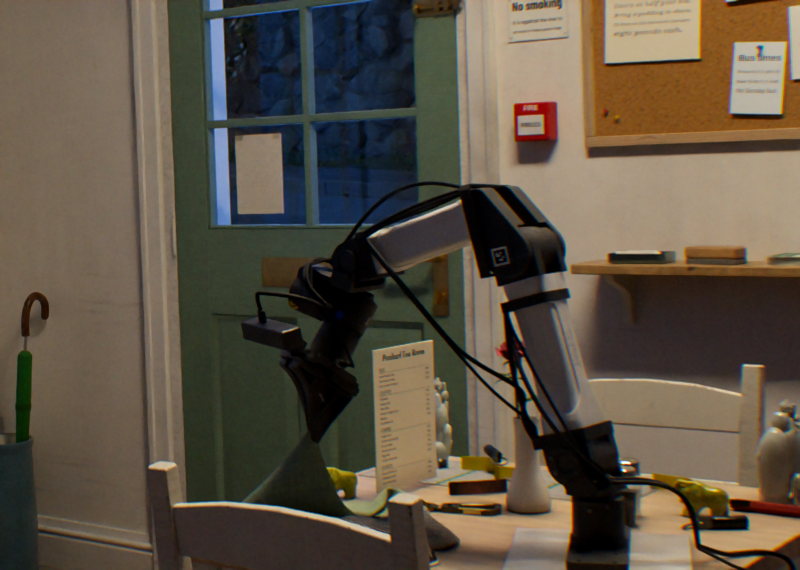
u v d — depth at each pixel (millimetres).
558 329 1951
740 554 1926
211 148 4303
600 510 1915
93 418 4641
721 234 3356
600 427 1943
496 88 3684
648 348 3481
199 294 4341
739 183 3324
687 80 3373
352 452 4037
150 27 4371
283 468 2185
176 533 1878
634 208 3482
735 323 3348
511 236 1958
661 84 3411
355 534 1689
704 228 3380
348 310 2171
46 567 4783
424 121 3829
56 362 4730
